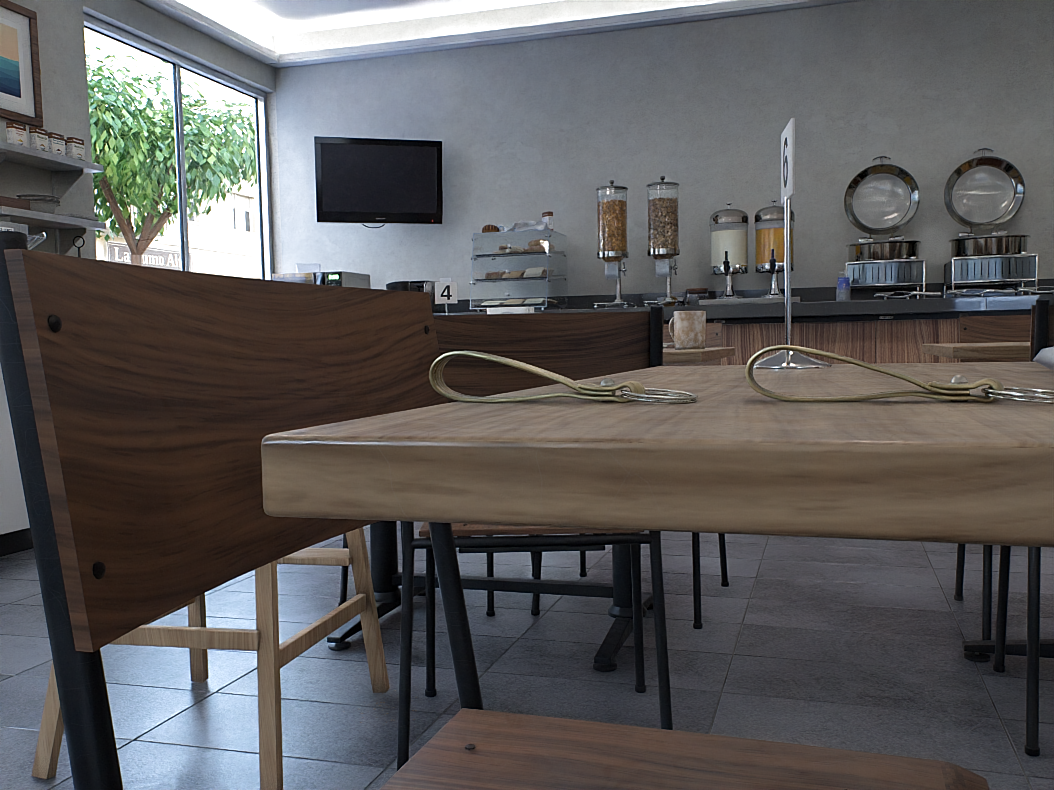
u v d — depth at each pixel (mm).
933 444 237
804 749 777
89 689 475
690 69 5473
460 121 5884
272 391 678
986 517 233
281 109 6227
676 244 5020
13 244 475
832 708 2038
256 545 629
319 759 1835
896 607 2782
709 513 252
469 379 1649
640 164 5583
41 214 4137
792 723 1962
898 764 749
